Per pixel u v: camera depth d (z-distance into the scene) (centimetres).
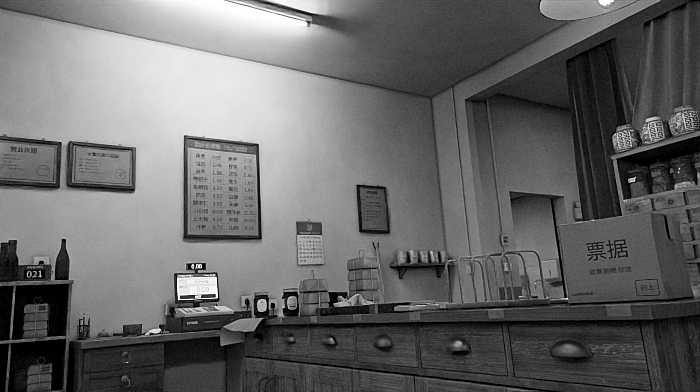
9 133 378.0
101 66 420.2
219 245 440.6
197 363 412.8
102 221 397.6
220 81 471.3
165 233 419.7
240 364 399.3
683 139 333.6
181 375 405.0
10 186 371.8
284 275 466.0
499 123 583.2
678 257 134.7
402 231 545.3
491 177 558.9
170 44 453.9
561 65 530.1
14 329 355.5
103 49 423.7
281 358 234.8
